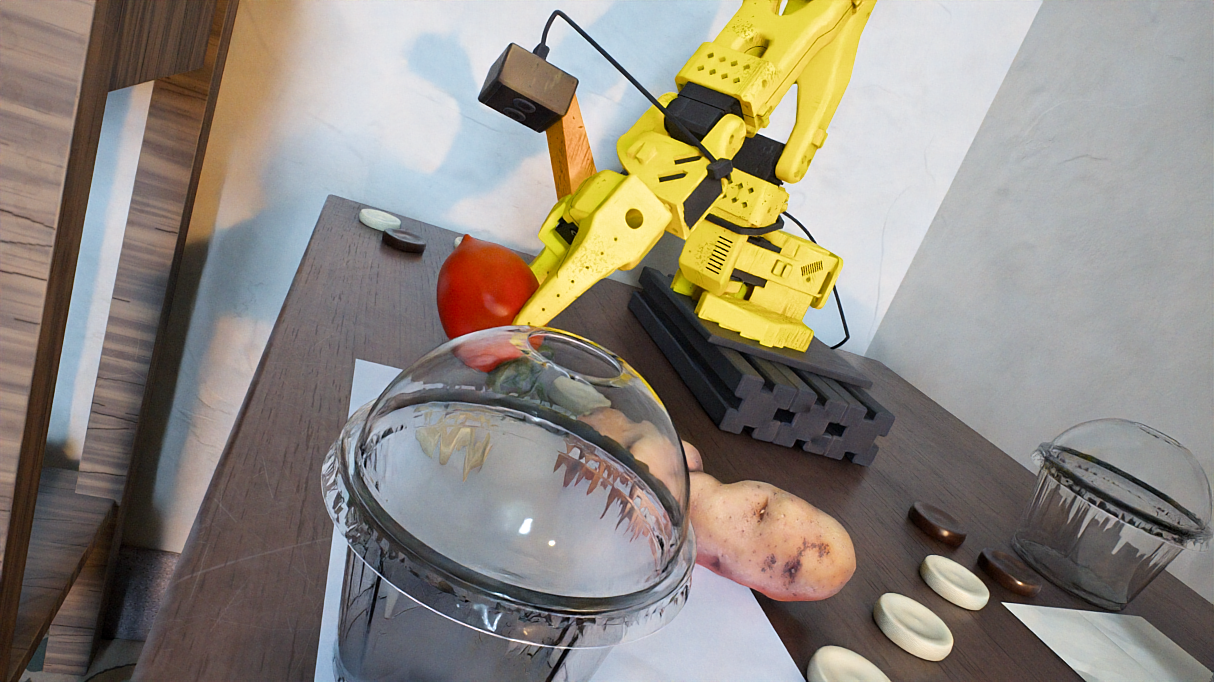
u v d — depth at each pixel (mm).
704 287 528
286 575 224
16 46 325
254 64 655
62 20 326
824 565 292
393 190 724
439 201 738
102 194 664
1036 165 765
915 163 849
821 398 486
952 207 858
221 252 707
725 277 508
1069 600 423
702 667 254
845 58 475
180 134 602
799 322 553
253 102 666
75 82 335
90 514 673
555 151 426
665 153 403
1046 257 727
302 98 675
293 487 263
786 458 468
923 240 887
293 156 691
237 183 688
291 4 645
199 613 199
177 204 621
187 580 208
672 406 479
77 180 365
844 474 479
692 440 439
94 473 688
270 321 742
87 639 749
